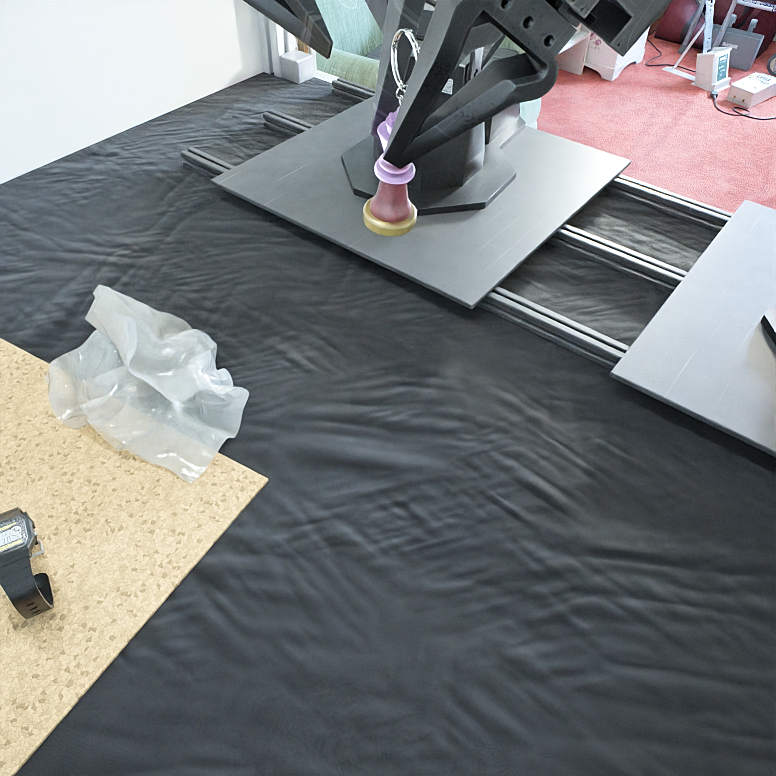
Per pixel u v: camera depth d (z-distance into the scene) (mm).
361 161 835
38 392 601
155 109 984
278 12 301
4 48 784
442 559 495
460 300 664
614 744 409
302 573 485
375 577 484
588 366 639
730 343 625
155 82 963
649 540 509
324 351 647
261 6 305
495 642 452
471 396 609
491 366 637
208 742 406
